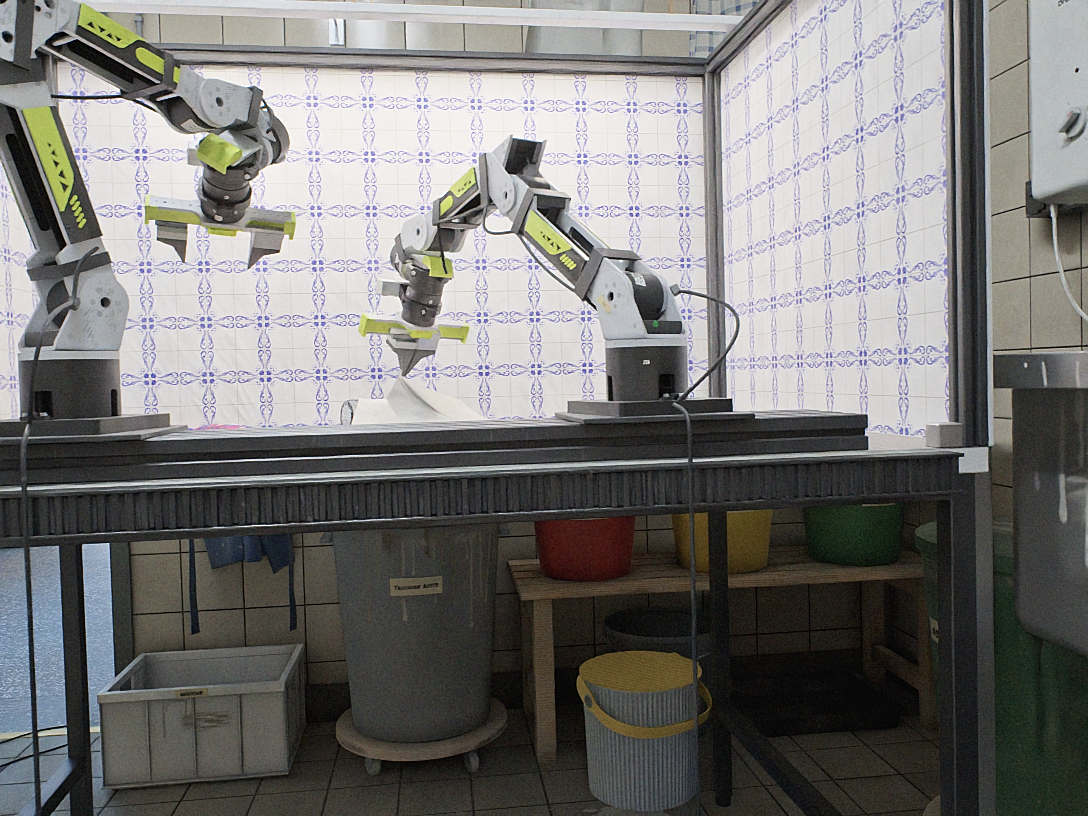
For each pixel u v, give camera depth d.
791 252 1.501
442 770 2.044
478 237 1.772
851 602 2.523
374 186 1.739
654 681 1.854
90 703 2.537
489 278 1.777
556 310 1.799
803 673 2.508
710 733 2.211
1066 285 1.699
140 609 2.288
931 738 2.147
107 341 0.941
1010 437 1.989
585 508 0.909
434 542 1.936
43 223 0.948
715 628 1.825
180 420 1.696
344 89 1.725
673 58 1.791
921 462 0.959
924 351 1.123
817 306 1.412
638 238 1.820
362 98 1.731
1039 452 1.070
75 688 1.643
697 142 1.833
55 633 3.271
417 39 2.334
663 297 1.038
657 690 1.804
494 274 1.778
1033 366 0.992
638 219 1.819
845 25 1.295
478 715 2.048
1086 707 1.330
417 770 2.047
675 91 1.824
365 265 1.740
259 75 1.701
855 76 1.272
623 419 0.937
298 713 2.261
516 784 1.964
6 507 0.826
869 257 1.249
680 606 2.462
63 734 2.311
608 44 2.149
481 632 2.036
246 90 1.103
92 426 0.867
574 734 2.228
